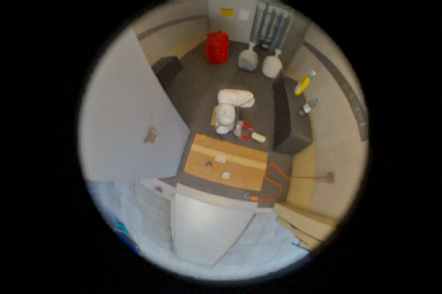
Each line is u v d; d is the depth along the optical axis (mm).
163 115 390
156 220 888
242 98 398
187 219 618
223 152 758
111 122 138
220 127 525
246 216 604
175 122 519
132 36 74
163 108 374
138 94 212
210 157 740
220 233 606
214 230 609
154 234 758
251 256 705
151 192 1053
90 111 62
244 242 856
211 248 603
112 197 813
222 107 399
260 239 867
